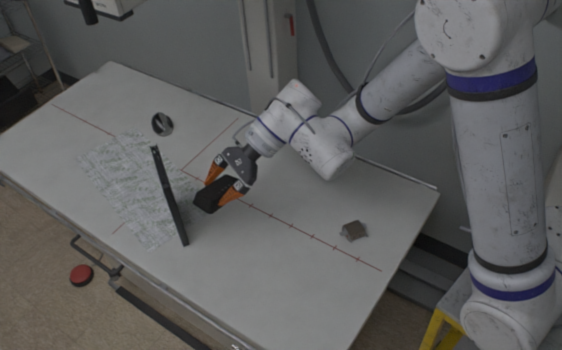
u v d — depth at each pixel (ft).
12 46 9.085
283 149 5.282
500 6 1.884
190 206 4.786
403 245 4.309
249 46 5.569
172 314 6.867
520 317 2.777
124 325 6.784
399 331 6.466
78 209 4.861
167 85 6.280
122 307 6.989
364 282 4.075
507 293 2.725
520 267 2.644
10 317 6.957
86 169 5.258
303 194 4.810
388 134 6.307
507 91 2.129
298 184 4.908
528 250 2.594
